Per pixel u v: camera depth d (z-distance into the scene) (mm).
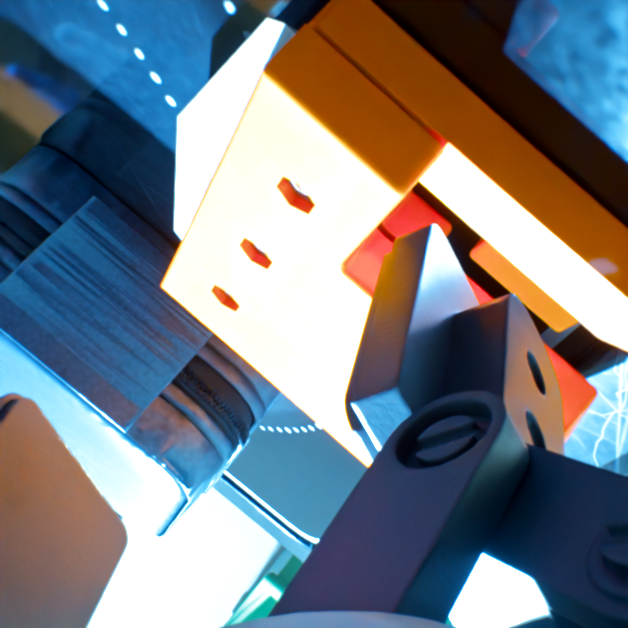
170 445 278
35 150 303
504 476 90
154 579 2011
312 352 229
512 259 179
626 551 77
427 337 115
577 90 157
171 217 284
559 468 92
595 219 170
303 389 249
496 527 89
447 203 179
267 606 1979
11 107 298
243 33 200
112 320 283
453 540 84
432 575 82
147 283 289
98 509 165
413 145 165
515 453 92
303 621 71
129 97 248
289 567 1445
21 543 148
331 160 167
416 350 110
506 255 179
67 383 276
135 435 277
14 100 293
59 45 252
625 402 208
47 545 152
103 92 255
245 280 223
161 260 293
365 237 179
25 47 264
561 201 169
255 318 235
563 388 198
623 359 198
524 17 154
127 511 343
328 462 351
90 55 245
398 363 105
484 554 87
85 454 315
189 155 223
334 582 84
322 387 240
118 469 301
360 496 93
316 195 178
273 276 213
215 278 233
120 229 293
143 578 2009
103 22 231
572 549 83
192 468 282
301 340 228
